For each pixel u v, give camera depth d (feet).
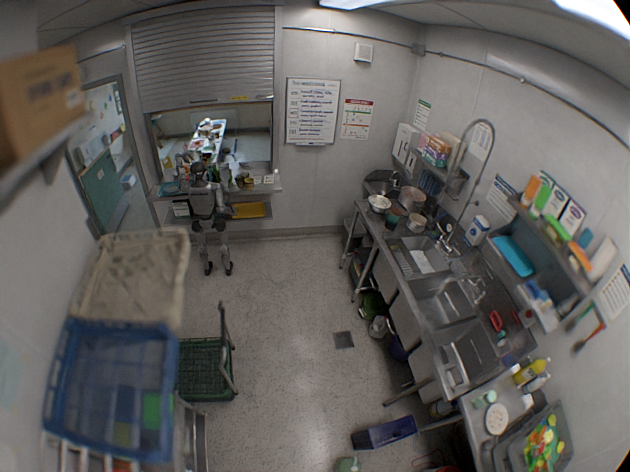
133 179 13.766
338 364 6.553
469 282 4.810
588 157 1.675
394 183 8.394
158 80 5.638
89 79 5.077
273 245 10.109
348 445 4.777
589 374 1.329
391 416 5.264
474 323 4.338
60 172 2.684
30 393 1.505
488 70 3.477
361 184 9.080
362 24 5.156
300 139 7.605
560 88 1.820
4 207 1.619
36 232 2.210
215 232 9.842
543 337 2.762
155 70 5.416
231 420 5.300
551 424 1.626
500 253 3.578
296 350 6.901
